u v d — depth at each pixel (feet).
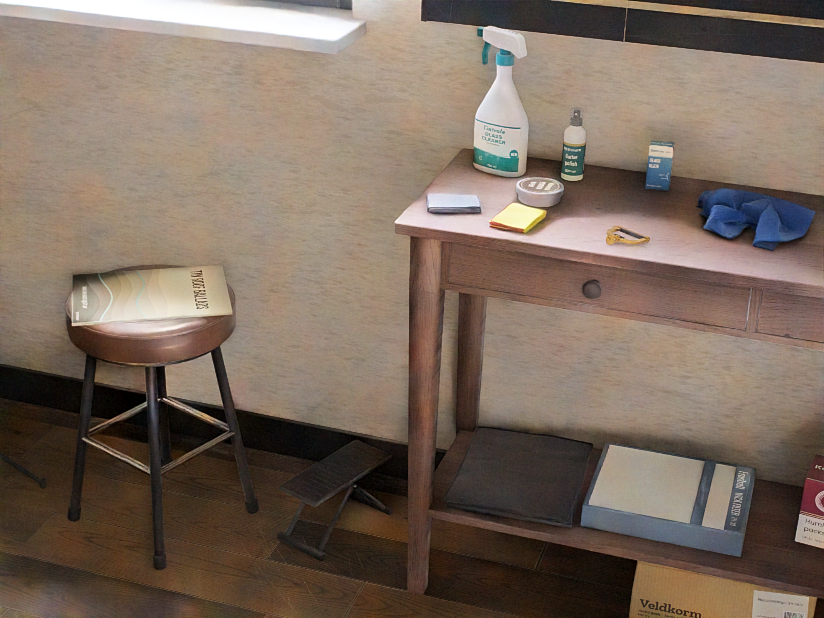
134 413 10.048
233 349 10.651
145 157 10.206
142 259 10.580
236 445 9.871
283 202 9.995
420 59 9.232
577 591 9.418
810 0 8.250
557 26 8.790
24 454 10.781
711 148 8.859
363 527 10.021
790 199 8.624
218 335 9.153
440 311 8.498
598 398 9.835
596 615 9.195
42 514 10.075
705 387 9.542
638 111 8.911
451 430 10.328
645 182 8.828
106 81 10.051
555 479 9.263
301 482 9.662
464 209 8.290
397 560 9.681
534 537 8.897
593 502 8.928
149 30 9.179
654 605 9.006
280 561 9.640
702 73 8.686
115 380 11.134
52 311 11.053
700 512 8.821
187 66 9.797
